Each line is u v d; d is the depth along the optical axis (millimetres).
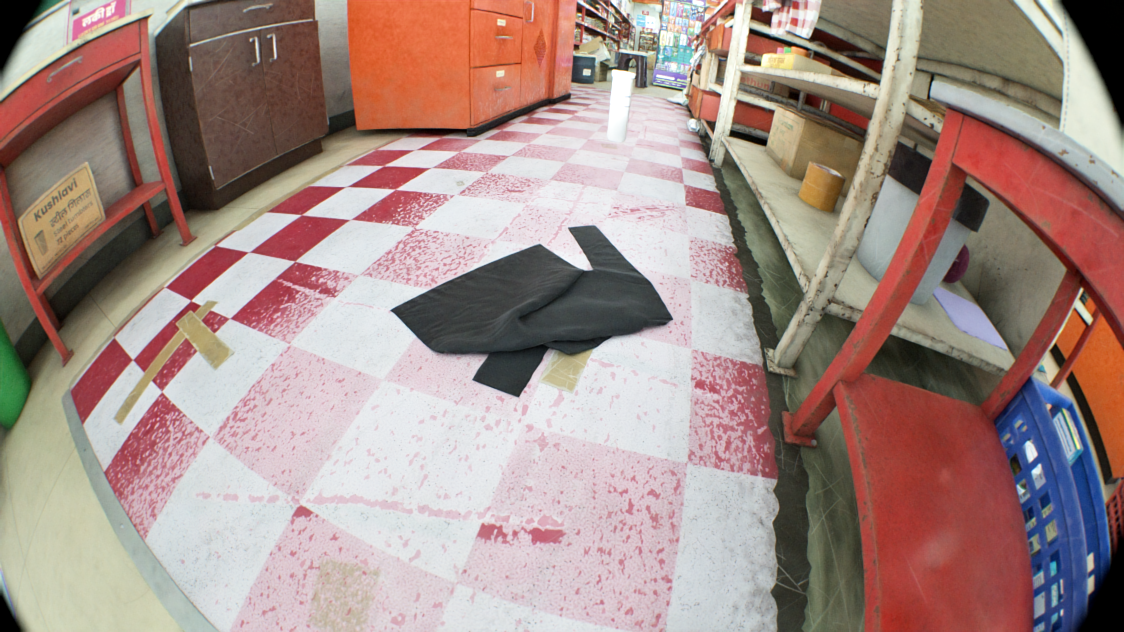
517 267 685
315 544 301
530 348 532
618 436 433
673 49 4336
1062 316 144
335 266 675
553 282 630
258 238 775
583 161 1218
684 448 422
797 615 258
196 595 211
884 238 462
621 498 374
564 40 2071
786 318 625
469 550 323
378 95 1393
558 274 655
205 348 482
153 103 478
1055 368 557
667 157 1371
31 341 321
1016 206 98
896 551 194
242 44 718
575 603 289
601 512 361
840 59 920
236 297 591
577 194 975
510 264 691
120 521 222
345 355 502
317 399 439
